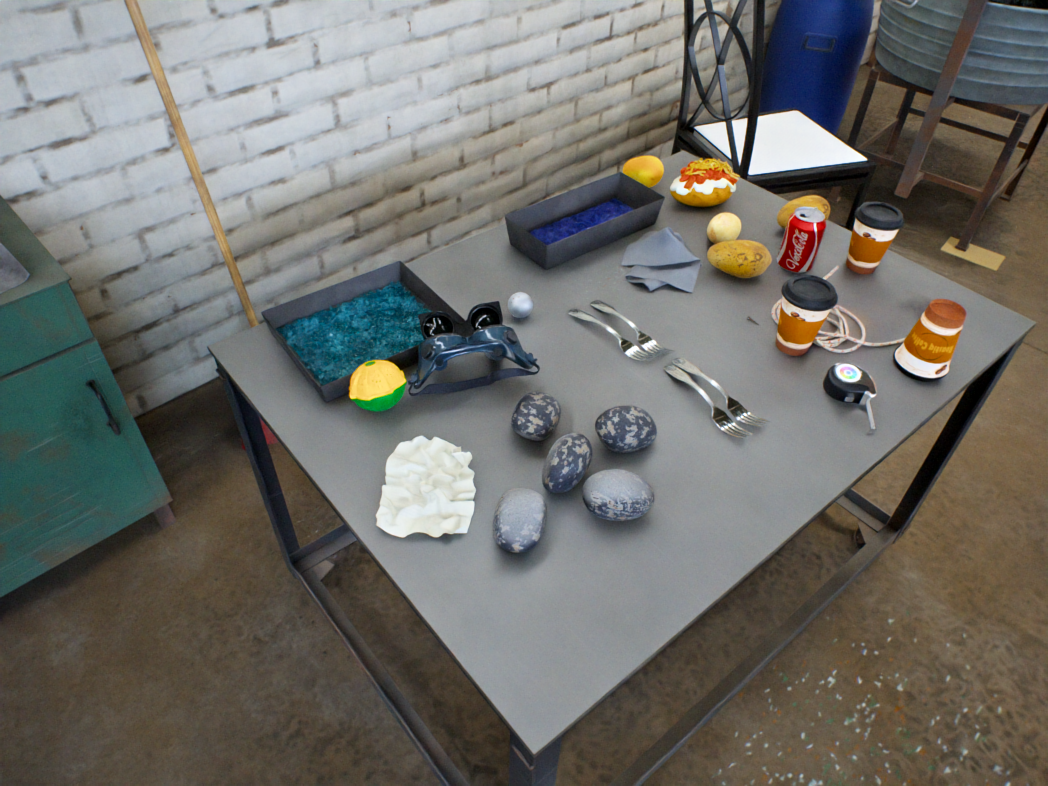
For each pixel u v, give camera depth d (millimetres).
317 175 2063
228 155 1855
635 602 889
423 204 2401
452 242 2586
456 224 2544
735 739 1462
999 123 3596
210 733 1451
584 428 1094
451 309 1231
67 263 1721
